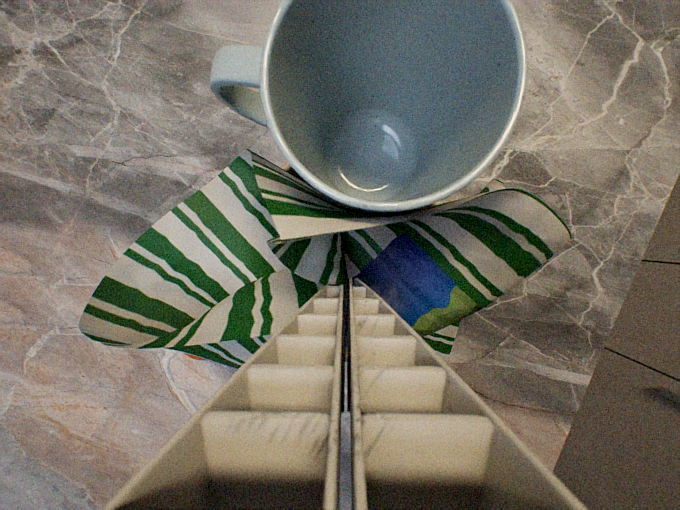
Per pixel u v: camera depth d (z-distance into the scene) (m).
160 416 0.345
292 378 0.073
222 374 0.340
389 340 0.088
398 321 0.101
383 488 0.061
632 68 0.306
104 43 0.326
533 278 0.321
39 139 0.335
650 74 0.306
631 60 0.306
